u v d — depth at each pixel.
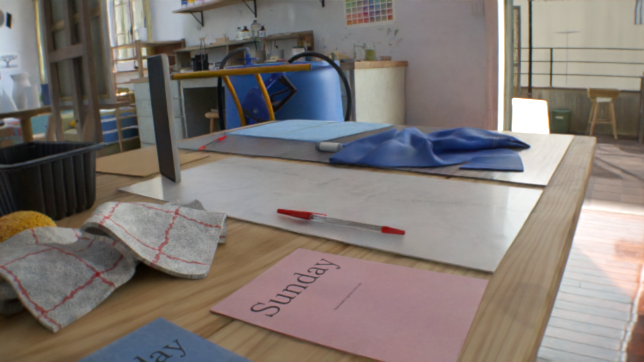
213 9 3.941
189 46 4.189
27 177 0.399
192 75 1.495
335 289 0.285
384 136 0.706
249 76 1.725
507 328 0.229
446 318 0.243
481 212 0.407
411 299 0.267
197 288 0.296
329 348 0.226
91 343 0.231
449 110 2.899
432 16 2.808
